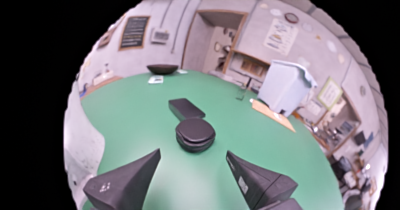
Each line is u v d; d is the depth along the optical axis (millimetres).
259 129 302
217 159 165
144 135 142
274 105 523
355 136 823
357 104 576
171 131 173
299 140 390
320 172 262
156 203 83
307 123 1189
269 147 248
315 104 1117
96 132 68
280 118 502
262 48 938
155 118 182
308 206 140
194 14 658
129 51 434
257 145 235
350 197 906
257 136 266
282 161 224
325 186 211
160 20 394
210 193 119
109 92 180
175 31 760
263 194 51
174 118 203
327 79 771
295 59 855
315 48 570
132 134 131
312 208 137
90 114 86
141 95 229
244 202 123
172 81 402
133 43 392
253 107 445
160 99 244
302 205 140
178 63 1361
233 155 103
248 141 234
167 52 980
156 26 444
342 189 990
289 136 368
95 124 89
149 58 785
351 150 1072
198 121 173
